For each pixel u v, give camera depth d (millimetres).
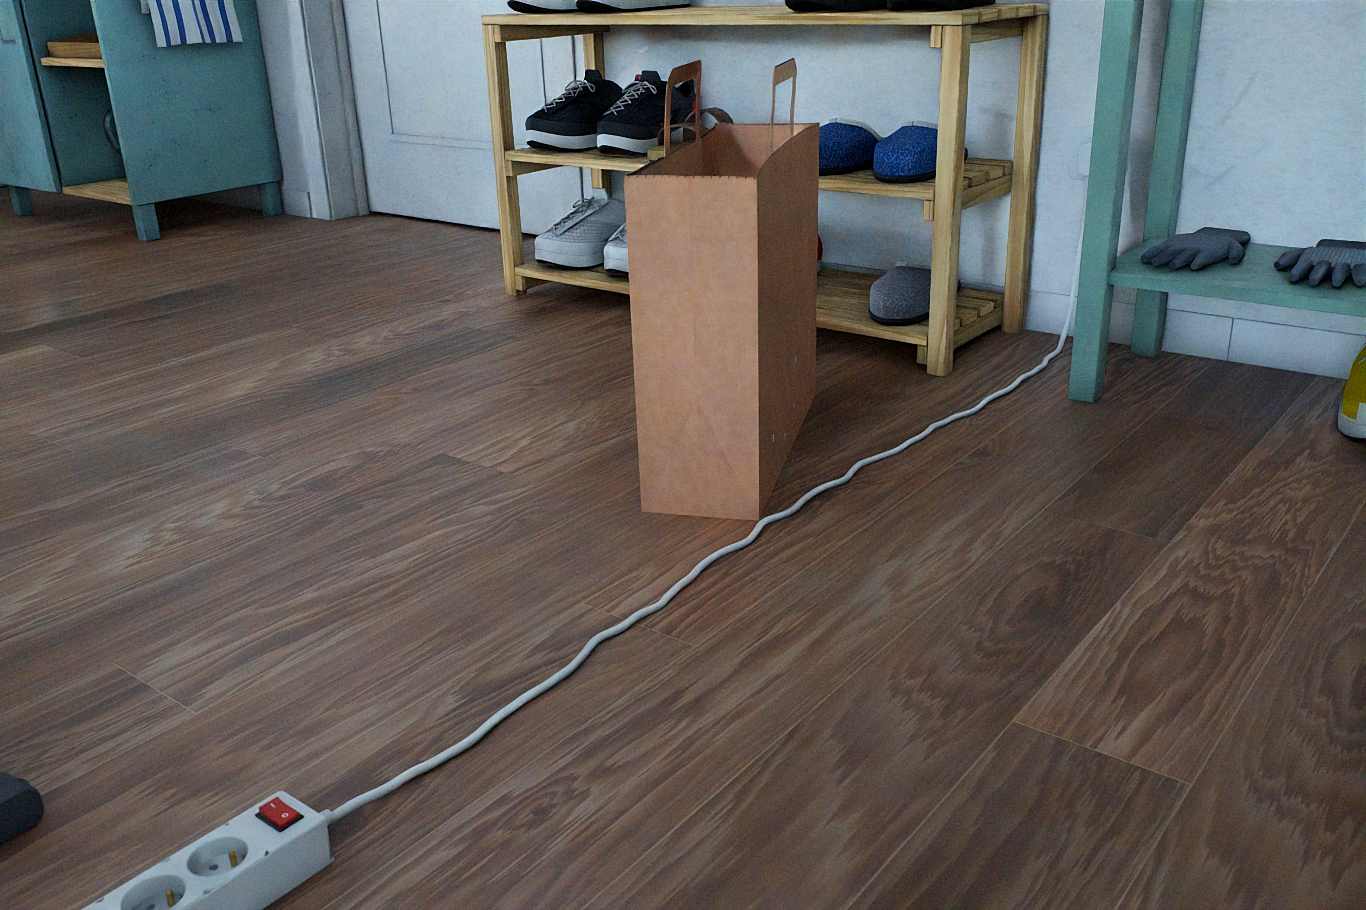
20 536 1407
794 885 834
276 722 1038
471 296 2377
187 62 2964
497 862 865
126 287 2546
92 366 2026
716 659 1108
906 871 843
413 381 1893
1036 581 1225
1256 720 993
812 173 1625
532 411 1746
